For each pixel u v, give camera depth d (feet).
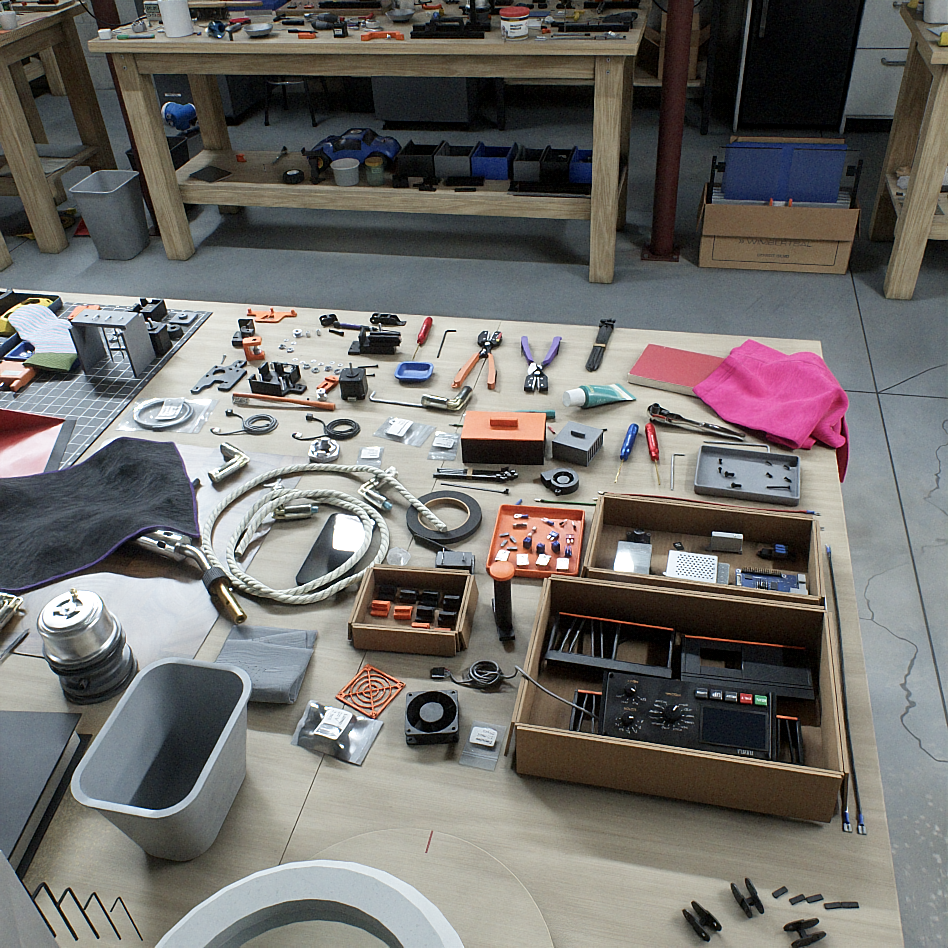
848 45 14.839
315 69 10.832
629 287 11.567
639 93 17.816
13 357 5.701
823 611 3.512
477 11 10.446
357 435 4.980
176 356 5.752
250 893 1.504
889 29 14.500
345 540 4.264
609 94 10.260
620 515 4.234
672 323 10.793
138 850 3.112
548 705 3.490
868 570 7.449
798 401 4.840
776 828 3.066
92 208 12.464
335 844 3.003
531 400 5.170
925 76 10.963
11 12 11.850
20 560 4.261
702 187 14.069
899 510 8.006
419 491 4.572
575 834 3.083
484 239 12.930
